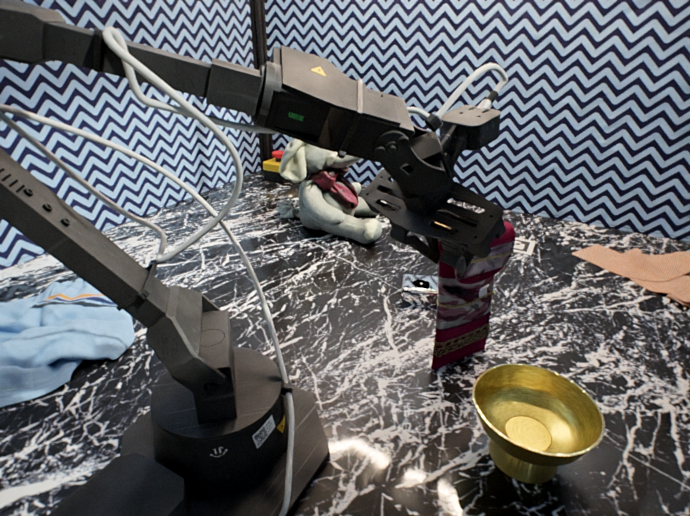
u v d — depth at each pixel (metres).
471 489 0.438
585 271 0.838
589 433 0.434
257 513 0.404
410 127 0.350
